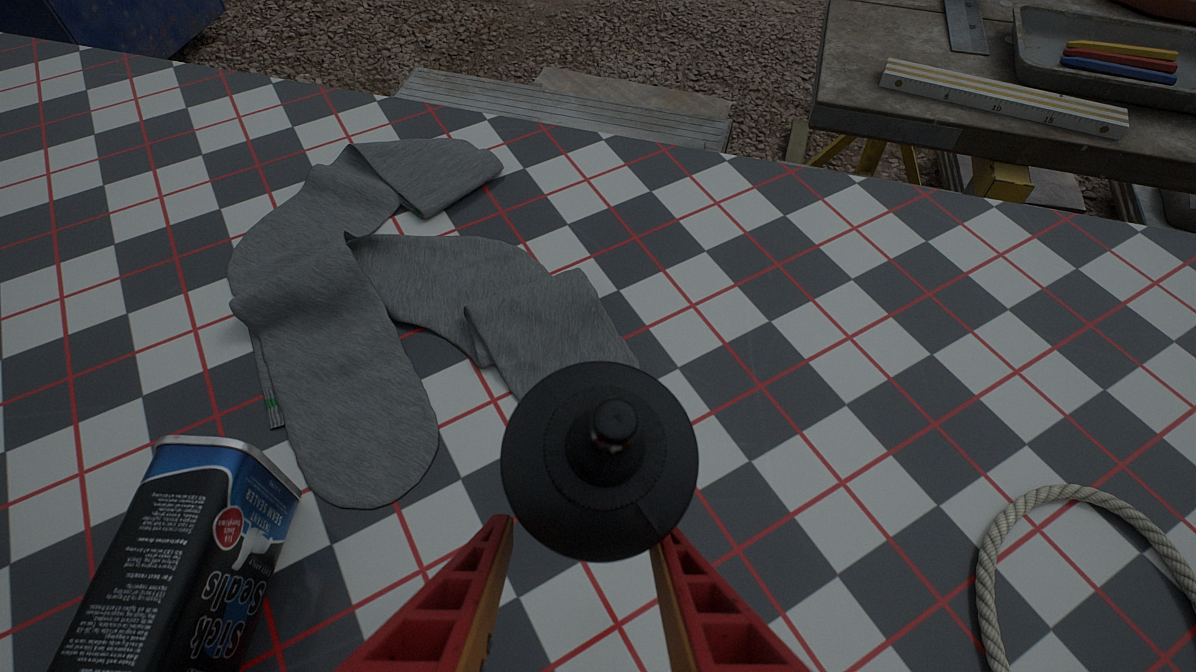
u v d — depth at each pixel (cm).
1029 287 43.7
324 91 56.4
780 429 37.2
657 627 30.9
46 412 37.5
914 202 48.6
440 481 35.2
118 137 52.4
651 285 43.5
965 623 31.1
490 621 12.0
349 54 212.2
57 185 49.0
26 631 30.5
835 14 77.0
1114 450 36.6
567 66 209.2
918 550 33.2
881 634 30.8
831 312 42.3
